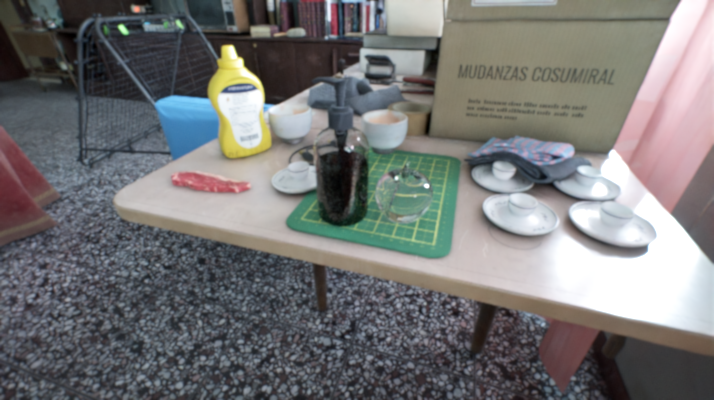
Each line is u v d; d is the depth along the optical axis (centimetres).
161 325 119.0
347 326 117.7
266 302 127.3
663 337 30.9
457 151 64.4
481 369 103.9
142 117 331.1
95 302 128.5
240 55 310.2
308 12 288.9
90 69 404.6
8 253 154.1
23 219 156.0
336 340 112.9
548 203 48.0
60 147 264.0
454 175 55.2
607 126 60.2
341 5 280.0
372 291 131.7
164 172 57.7
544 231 40.3
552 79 59.0
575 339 86.6
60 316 123.1
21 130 298.3
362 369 104.1
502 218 43.9
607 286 34.3
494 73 61.3
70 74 391.4
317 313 122.7
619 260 37.6
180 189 52.5
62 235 165.3
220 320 120.5
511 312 122.6
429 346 110.8
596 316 32.0
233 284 135.6
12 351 111.4
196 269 143.4
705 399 67.5
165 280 138.0
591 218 43.5
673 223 43.6
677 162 59.1
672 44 70.2
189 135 147.7
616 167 57.7
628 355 93.4
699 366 70.0
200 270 142.9
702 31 55.3
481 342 104.5
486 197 49.6
